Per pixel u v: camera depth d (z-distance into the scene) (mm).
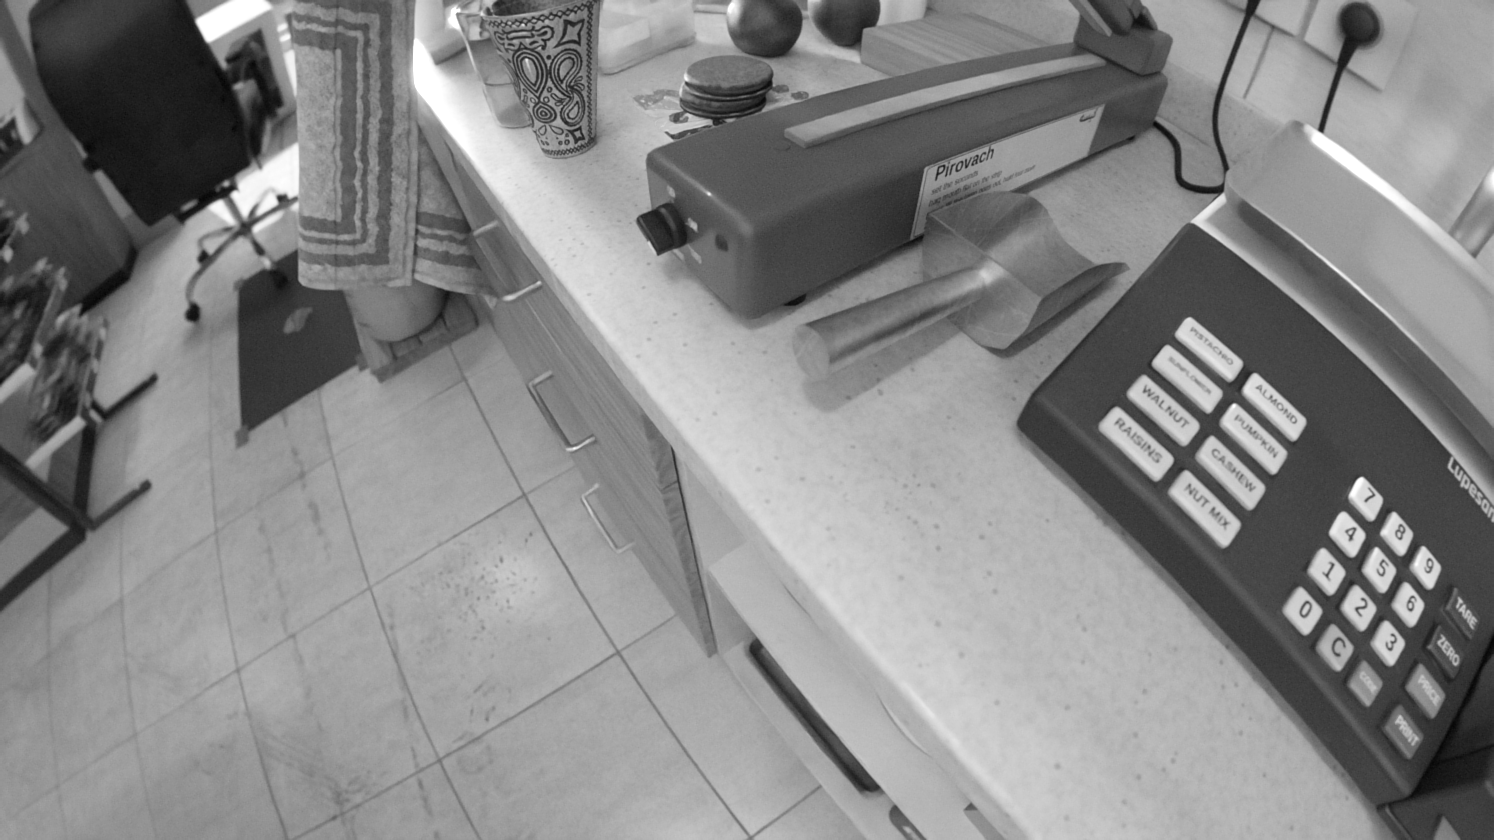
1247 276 206
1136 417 199
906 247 313
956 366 263
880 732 513
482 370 1429
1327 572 149
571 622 1057
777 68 467
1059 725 169
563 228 327
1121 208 350
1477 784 77
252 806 769
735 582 607
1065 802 153
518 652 1018
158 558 1069
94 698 817
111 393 1415
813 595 205
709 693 984
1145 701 171
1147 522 189
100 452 1260
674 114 410
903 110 280
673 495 494
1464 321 171
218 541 1115
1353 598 141
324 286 460
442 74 508
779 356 266
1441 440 150
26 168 1150
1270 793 142
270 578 1071
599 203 341
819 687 541
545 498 1215
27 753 667
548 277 325
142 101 982
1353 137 311
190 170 1240
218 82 1147
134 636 936
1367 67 264
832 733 843
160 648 931
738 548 630
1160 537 186
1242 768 150
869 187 251
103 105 894
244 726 865
